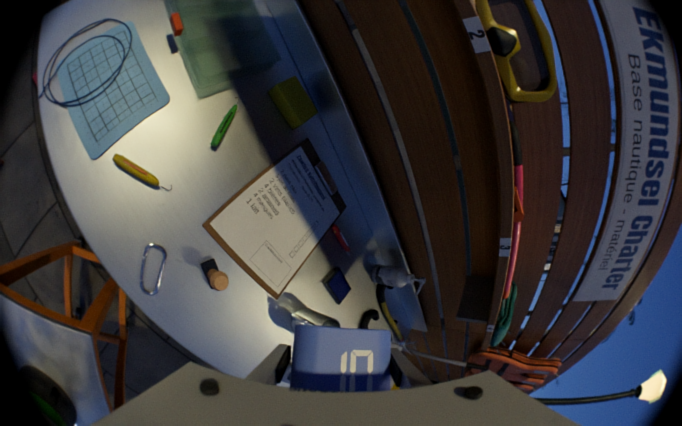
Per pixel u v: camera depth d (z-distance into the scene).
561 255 0.382
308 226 0.488
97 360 0.112
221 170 0.331
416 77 0.369
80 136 0.111
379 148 0.532
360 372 0.092
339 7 0.336
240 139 0.357
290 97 0.399
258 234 0.387
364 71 0.416
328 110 0.496
